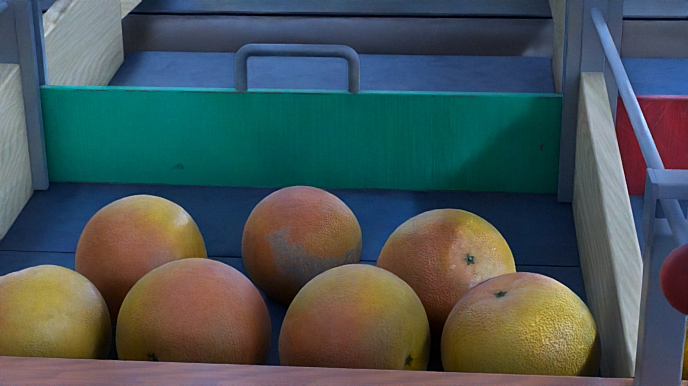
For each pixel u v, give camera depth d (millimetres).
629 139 1245
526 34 1655
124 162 1302
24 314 878
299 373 812
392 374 809
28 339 874
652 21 1679
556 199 1270
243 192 1297
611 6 1187
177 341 866
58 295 892
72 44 1428
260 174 1293
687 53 1622
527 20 1690
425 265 955
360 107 1258
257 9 1757
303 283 1038
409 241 970
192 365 823
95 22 1515
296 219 1032
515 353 844
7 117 1230
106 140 1295
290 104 1264
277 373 812
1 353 876
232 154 1288
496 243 978
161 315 871
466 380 801
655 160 795
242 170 1293
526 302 859
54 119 1292
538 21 1684
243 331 880
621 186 1016
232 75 1585
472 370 858
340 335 853
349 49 1241
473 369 858
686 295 635
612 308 911
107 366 823
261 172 1292
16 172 1258
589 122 1119
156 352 877
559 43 1483
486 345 852
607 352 935
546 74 1568
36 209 1272
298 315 874
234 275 902
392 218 1241
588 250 1091
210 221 1242
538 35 1653
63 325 884
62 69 1394
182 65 1620
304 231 1028
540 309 854
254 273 1053
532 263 1158
